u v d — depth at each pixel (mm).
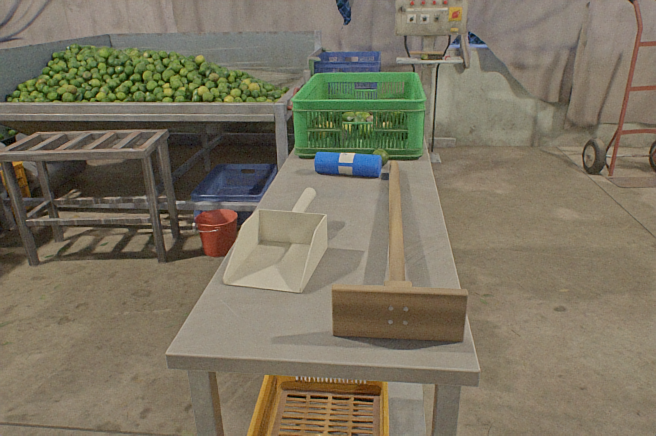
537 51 4070
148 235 2922
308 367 750
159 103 2648
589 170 3708
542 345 1941
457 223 2984
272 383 1310
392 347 771
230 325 832
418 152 1625
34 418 1655
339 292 766
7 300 2315
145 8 4246
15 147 2451
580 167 3876
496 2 3936
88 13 4315
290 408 1374
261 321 840
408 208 1269
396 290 758
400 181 1453
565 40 3966
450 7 3569
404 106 1569
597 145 3605
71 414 1668
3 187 2968
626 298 2223
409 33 3666
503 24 3980
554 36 3974
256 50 3975
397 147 1624
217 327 827
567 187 3489
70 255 2712
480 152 4295
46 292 2372
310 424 1303
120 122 2821
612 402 1666
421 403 1381
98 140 2522
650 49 3998
